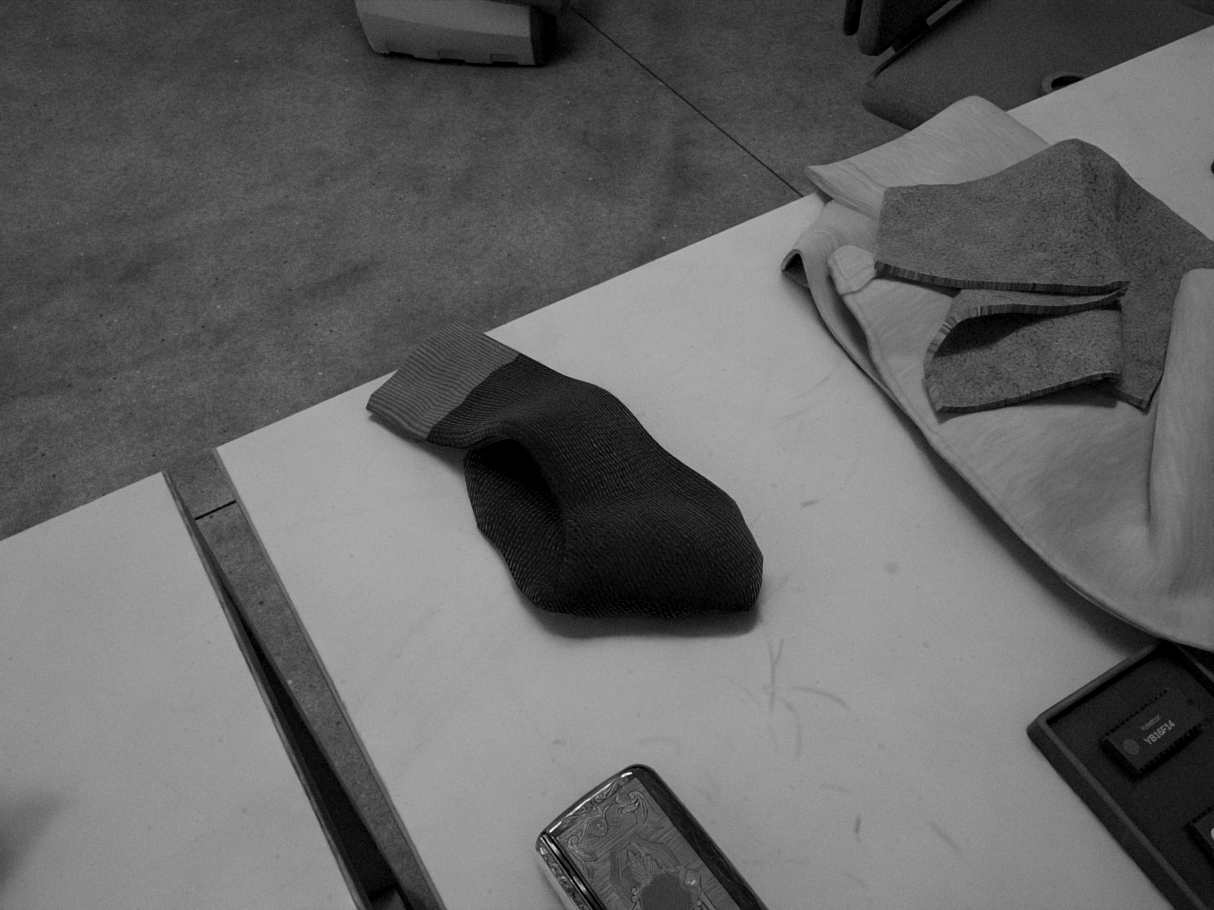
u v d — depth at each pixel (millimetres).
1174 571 360
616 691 348
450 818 320
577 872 293
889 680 351
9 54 2013
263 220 1676
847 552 384
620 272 1597
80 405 1416
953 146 525
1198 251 453
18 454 1360
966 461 390
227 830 317
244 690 348
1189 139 559
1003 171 479
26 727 338
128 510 395
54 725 339
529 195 1720
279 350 1485
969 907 303
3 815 319
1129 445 399
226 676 351
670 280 481
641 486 380
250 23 2087
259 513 395
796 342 455
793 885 308
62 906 302
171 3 2142
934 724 341
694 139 1827
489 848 314
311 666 1164
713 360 448
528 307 1545
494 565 380
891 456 414
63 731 338
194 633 361
